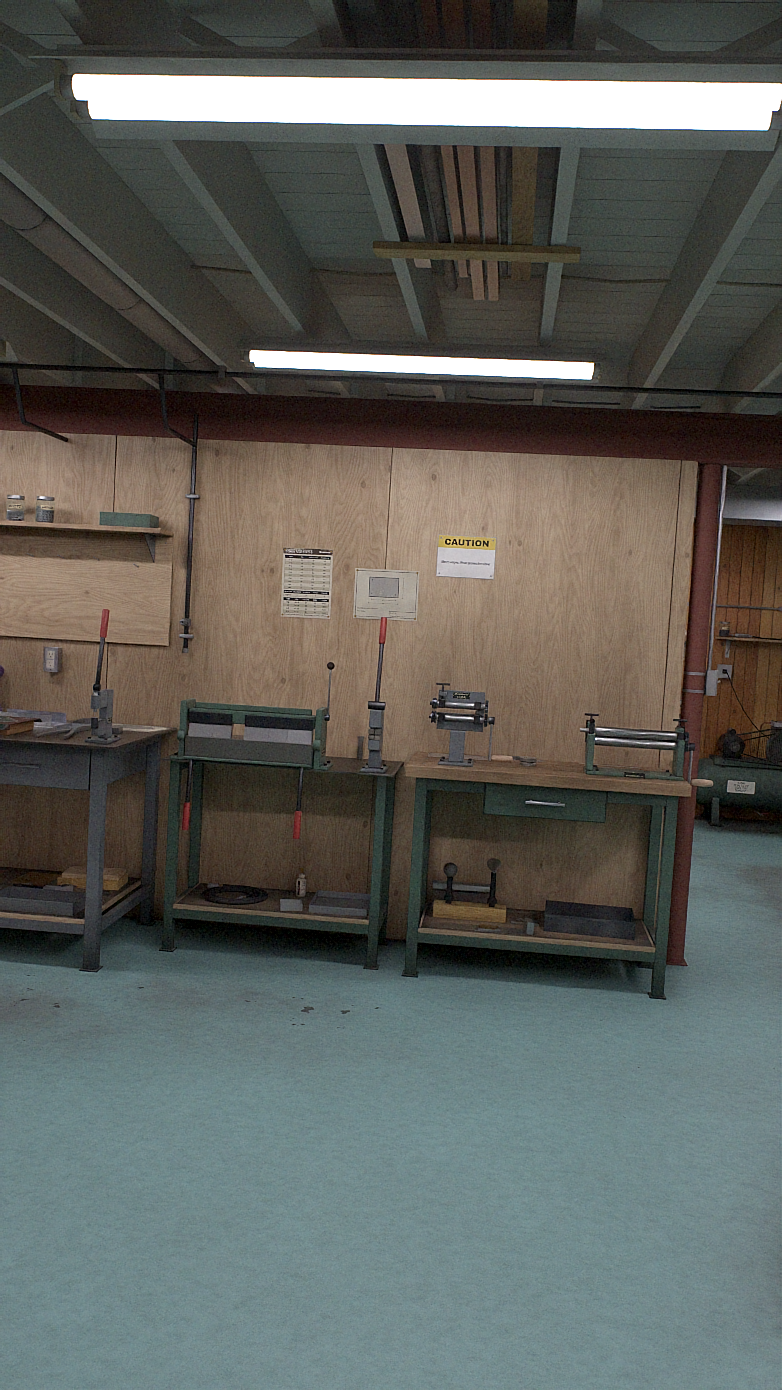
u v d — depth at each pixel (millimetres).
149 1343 2185
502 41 1810
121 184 3116
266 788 4994
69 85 1890
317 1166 2919
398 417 4894
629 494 4763
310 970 4510
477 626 4860
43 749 4311
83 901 4480
